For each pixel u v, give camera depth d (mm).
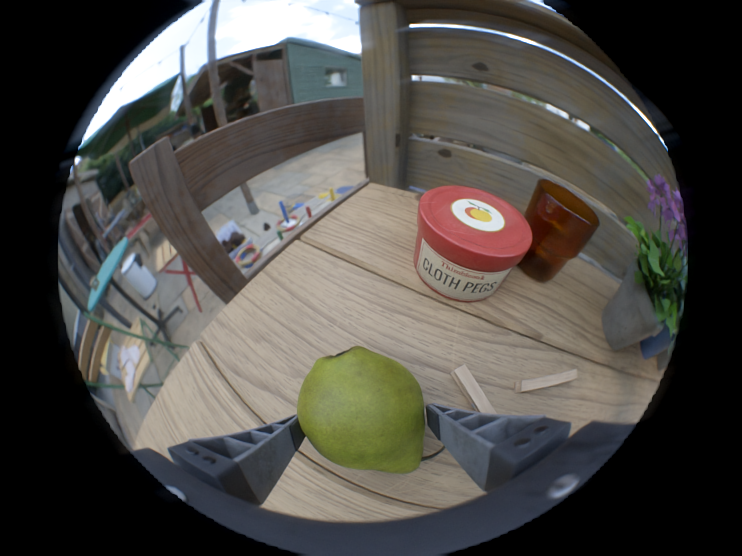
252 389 107
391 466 53
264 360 126
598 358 84
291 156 277
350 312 157
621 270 180
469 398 99
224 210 1950
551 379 86
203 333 136
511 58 118
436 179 369
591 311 123
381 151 335
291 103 2438
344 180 2154
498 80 165
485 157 281
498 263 112
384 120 285
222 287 244
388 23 130
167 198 129
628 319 61
